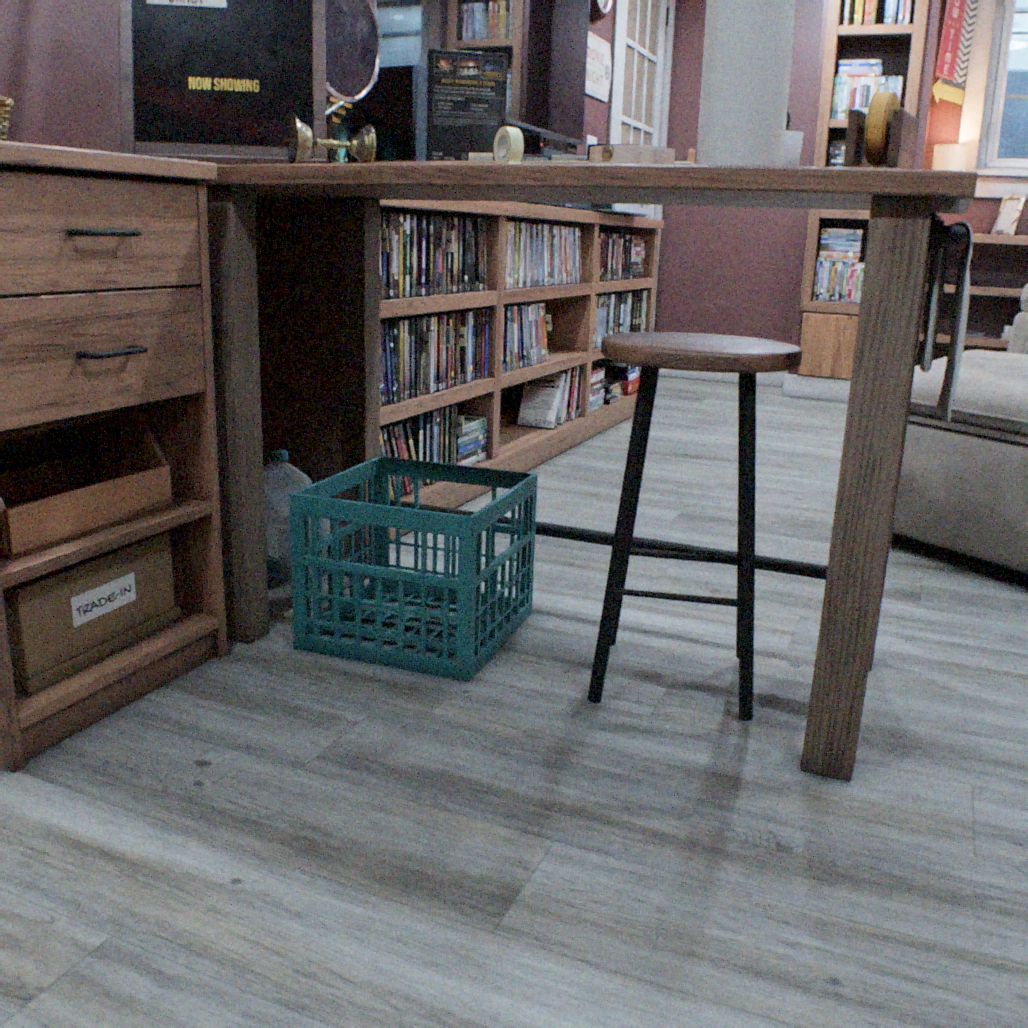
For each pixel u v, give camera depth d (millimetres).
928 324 1272
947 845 1184
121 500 1425
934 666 1706
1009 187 4425
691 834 1197
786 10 1163
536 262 2949
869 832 1209
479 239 2559
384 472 1913
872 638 1267
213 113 1616
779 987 946
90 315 1284
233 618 1701
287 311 2092
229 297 1542
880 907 1068
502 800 1258
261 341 2138
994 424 2105
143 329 1377
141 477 1456
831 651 1292
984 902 1078
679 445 3510
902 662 1720
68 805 1204
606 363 4036
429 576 1567
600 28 3953
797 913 1056
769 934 1022
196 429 1547
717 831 1204
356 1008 903
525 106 3220
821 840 1191
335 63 1750
